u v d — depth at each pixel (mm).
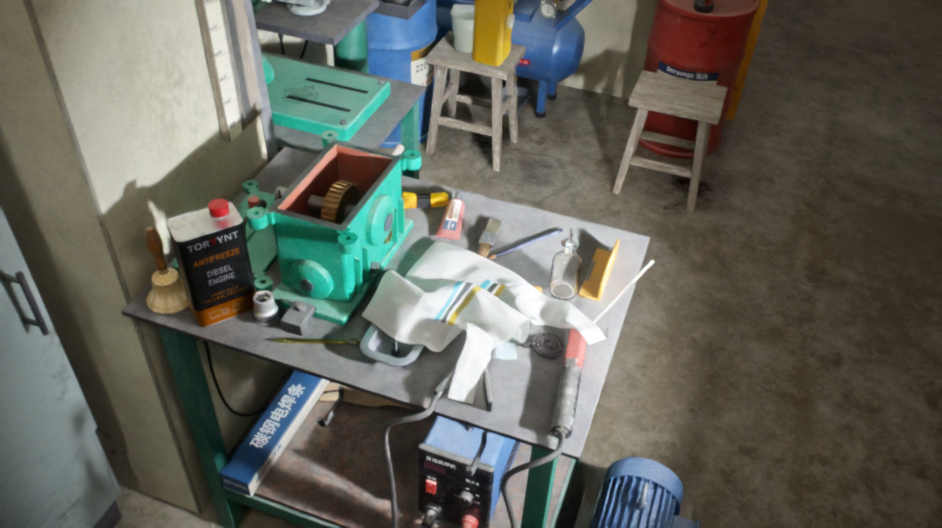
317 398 1933
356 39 2488
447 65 2819
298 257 1380
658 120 3065
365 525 1700
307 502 1735
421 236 1589
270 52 2341
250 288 1390
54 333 1479
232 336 1372
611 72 3405
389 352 1355
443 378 1321
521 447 1862
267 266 1492
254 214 1333
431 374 1326
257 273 1474
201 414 1600
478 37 1051
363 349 1328
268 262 1498
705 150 2927
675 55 2881
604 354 1374
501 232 1608
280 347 1358
